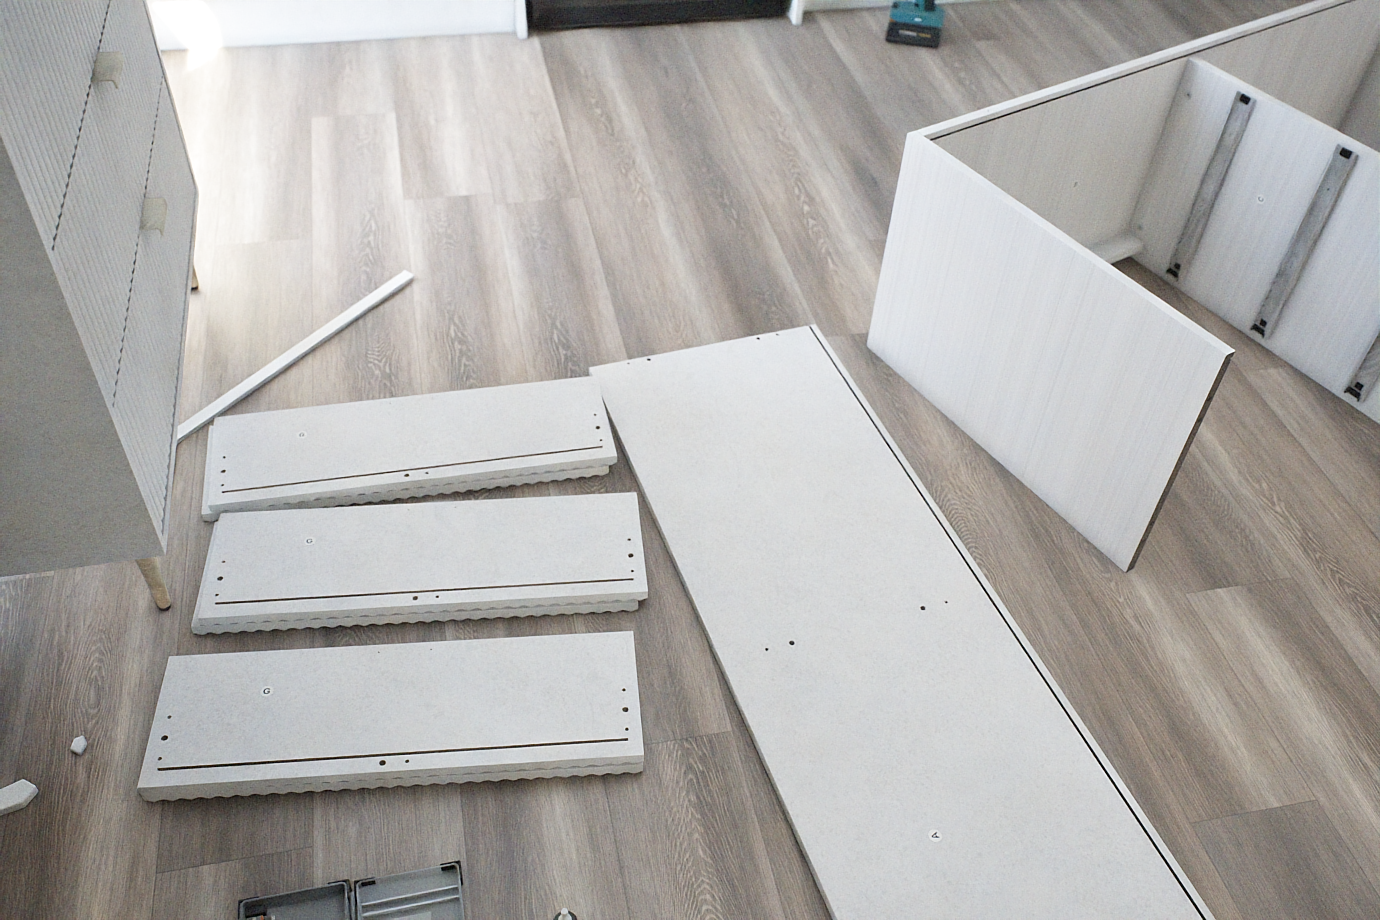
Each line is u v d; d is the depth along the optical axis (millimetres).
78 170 1309
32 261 1160
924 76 2726
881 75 2721
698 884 1355
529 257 2179
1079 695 1557
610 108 2568
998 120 1835
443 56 2700
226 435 1776
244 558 1614
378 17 2715
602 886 1349
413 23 2740
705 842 1391
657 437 1839
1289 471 1866
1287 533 1774
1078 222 2137
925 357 1916
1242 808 1451
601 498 1717
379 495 1735
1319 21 2163
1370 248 1861
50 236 1177
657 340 2028
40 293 1185
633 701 1480
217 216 2229
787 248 2232
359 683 1482
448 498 1755
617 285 2131
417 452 1767
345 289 2091
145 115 1678
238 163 2358
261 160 2369
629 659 1523
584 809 1415
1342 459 1890
